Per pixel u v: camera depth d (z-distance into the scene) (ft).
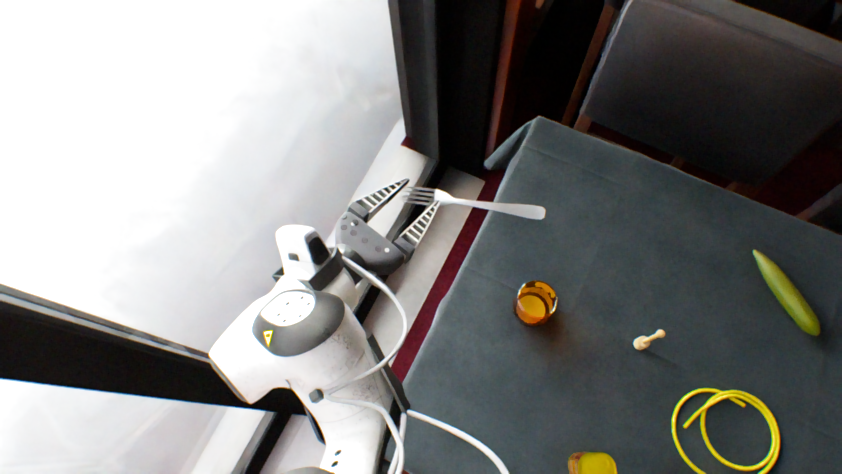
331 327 1.675
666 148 4.135
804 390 2.975
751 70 3.249
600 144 3.579
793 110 3.312
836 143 4.734
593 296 3.233
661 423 2.965
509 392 3.074
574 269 3.297
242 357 1.789
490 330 3.202
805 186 5.986
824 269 3.200
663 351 3.097
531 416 3.022
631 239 3.340
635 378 3.056
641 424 2.970
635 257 3.299
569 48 6.816
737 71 3.296
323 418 1.801
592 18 6.956
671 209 3.392
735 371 3.034
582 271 3.290
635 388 3.038
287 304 1.783
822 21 6.734
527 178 3.526
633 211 3.403
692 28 3.247
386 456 3.004
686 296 3.198
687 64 3.432
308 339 1.647
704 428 2.928
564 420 3.003
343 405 1.753
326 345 1.660
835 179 5.992
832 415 2.921
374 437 1.741
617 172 3.502
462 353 3.166
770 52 3.123
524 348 3.153
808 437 2.891
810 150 6.133
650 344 3.116
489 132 5.535
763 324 3.113
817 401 2.951
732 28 3.143
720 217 3.353
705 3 3.197
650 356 3.092
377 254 2.243
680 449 2.897
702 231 3.329
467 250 5.974
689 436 2.933
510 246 3.374
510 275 3.309
